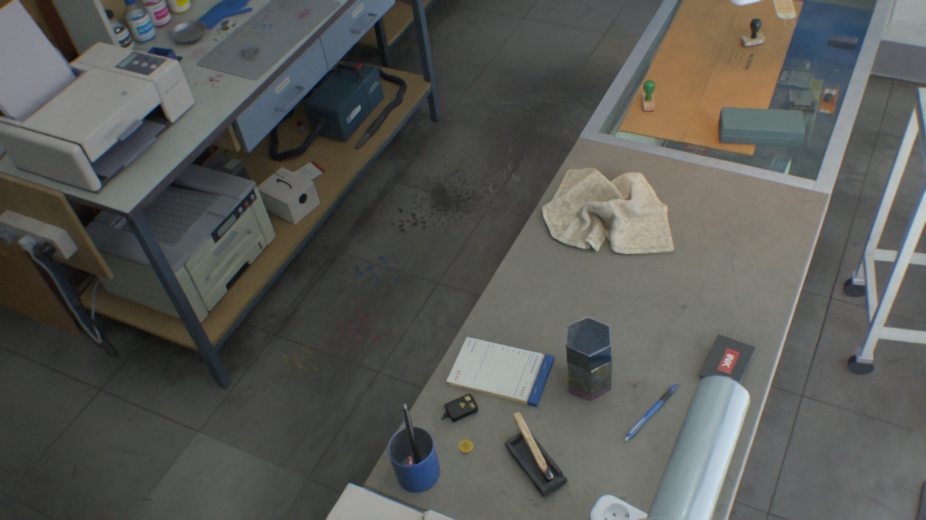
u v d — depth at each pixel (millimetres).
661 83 2054
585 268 1684
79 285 2876
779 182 1797
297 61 2588
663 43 2164
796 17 2187
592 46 3803
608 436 1428
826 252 2873
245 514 2419
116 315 2701
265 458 2535
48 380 2809
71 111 2163
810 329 2666
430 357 2729
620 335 1566
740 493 2324
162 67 2261
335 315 2884
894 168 2335
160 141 2288
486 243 3045
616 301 1621
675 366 1509
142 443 2610
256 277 2757
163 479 2519
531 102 3571
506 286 1671
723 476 1202
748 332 1544
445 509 1366
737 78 2040
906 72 3401
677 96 2015
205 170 2740
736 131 1855
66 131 2107
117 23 2575
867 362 2480
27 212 2333
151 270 2494
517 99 3593
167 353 2840
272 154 3134
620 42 3803
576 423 1450
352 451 2523
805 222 1712
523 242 1747
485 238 3062
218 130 2316
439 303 2877
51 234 2295
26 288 2817
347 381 2696
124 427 2656
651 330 1567
